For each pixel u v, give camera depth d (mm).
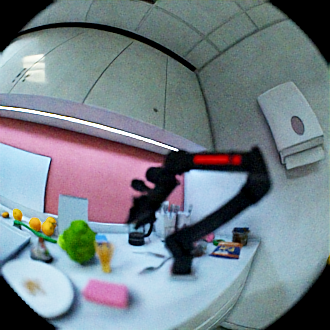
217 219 222
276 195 341
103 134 612
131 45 569
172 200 847
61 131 504
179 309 89
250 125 524
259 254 301
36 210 317
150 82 554
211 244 445
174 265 236
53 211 394
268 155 415
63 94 279
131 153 751
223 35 489
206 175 772
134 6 257
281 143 288
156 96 548
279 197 324
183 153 323
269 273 186
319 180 131
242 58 512
